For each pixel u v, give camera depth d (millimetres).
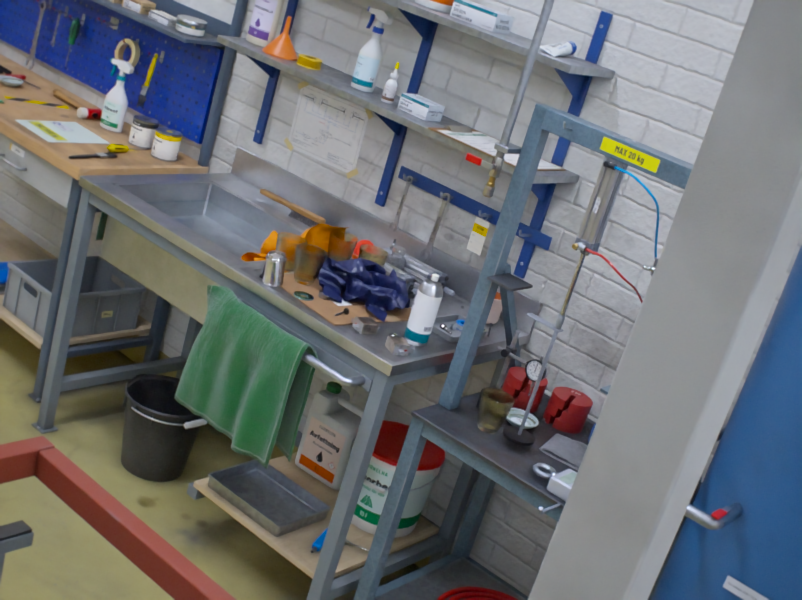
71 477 2006
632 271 3106
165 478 3678
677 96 2978
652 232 3059
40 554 3140
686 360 861
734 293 833
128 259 3486
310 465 3586
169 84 4092
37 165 3799
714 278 842
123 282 4423
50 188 3765
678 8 2951
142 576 3189
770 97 803
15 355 4183
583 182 3171
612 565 916
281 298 3010
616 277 3137
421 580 3234
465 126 3269
